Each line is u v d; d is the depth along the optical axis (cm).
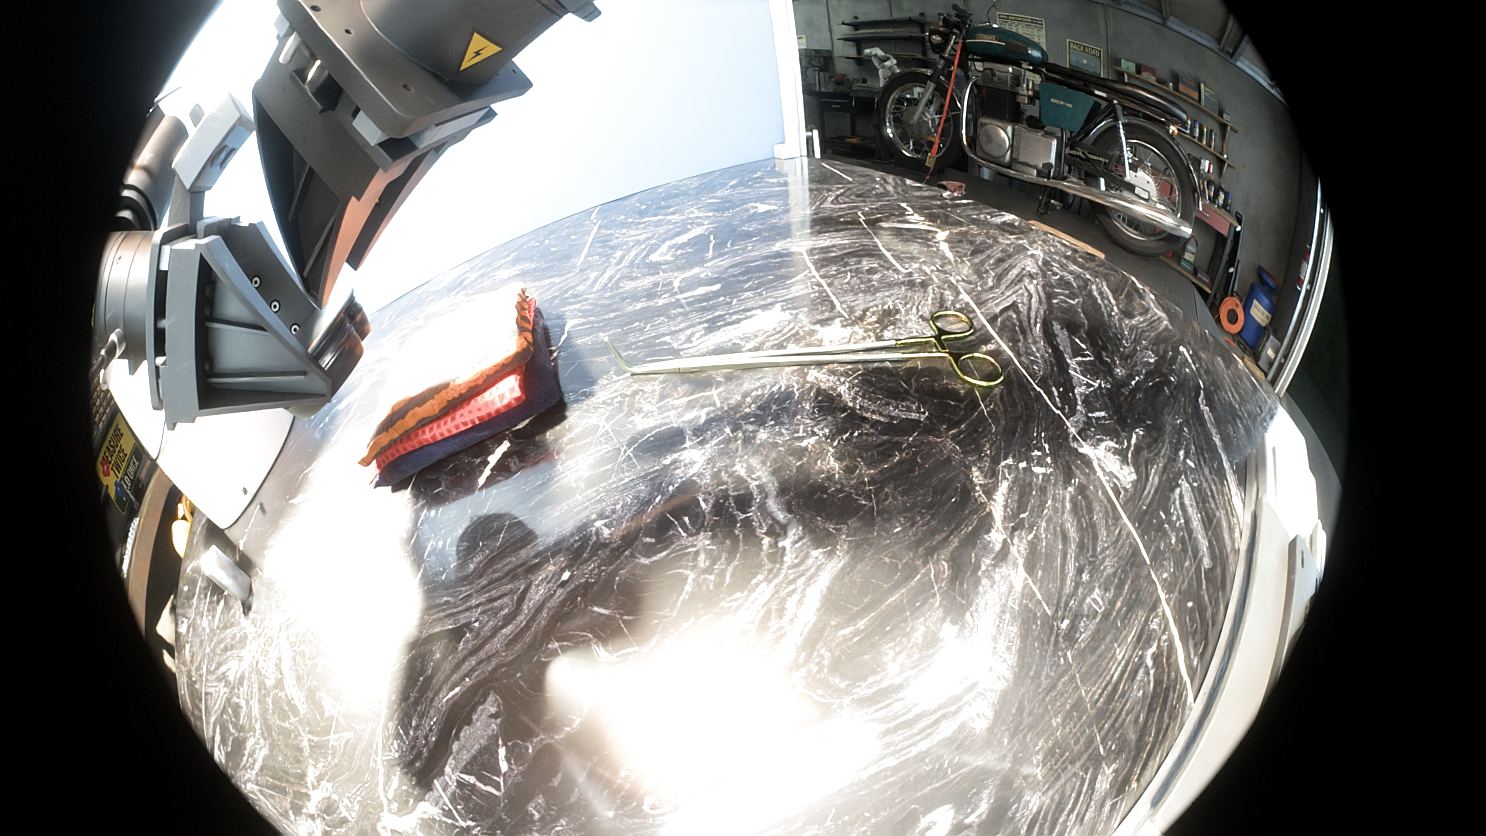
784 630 12.5
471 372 19.8
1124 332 20.9
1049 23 165.3
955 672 9.8
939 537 14.0
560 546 16.1
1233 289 107.6
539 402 22.2
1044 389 18.6
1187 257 157.0
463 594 14.3
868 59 378.8
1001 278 28.1
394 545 16.3
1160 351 18.5
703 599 13.8
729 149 63.6
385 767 6.5
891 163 224.0
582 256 41.5
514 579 14.9
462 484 19.3
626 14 41.0
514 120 43.6
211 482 13.5
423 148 7.4
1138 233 102.9
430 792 6.4
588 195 56.4
